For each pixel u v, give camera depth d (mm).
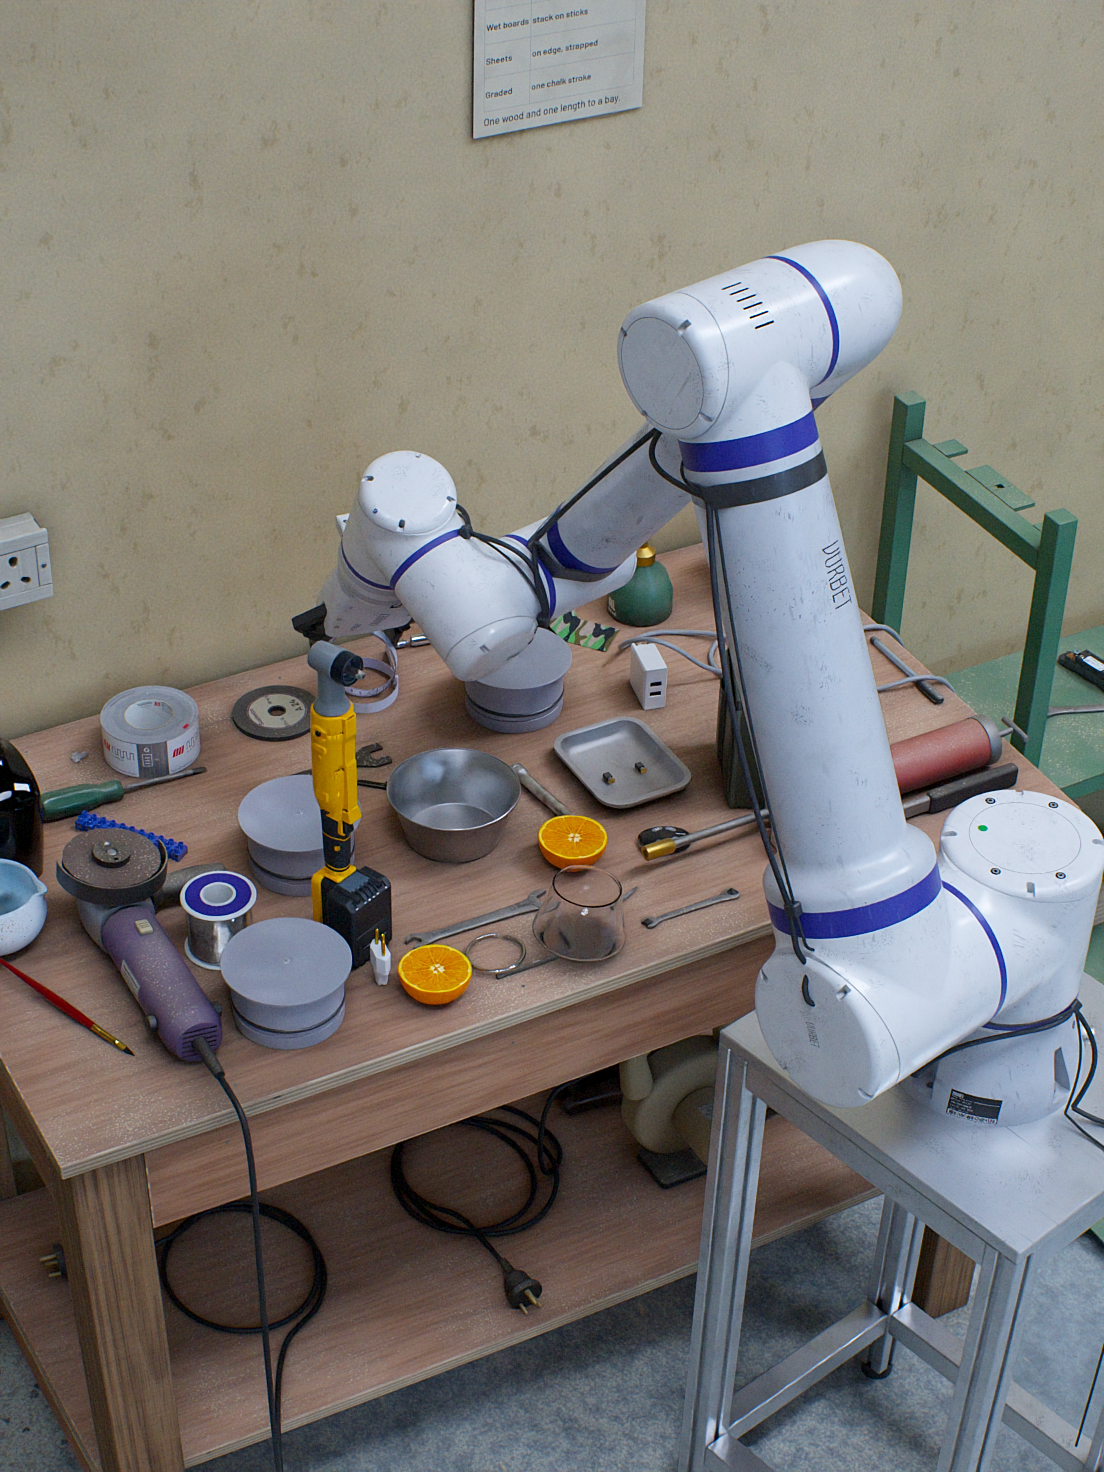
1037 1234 2397
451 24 2669
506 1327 3033
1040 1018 2459
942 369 3299
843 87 2965
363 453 2933
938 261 3191
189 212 2647
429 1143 3274
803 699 2215
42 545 2730
